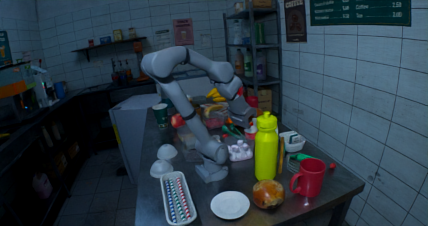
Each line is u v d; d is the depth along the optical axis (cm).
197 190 66.4
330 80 132.4
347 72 115.3
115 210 168.9
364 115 107.3
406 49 72.0
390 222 88.3
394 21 74.3
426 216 65.0
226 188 66.0
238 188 65.3
